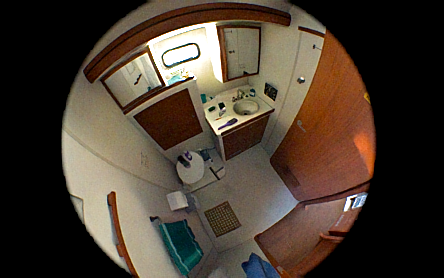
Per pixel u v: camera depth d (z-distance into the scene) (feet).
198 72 3.543
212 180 4.907
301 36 1.216
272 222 3.724
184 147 4.611
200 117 3.786
